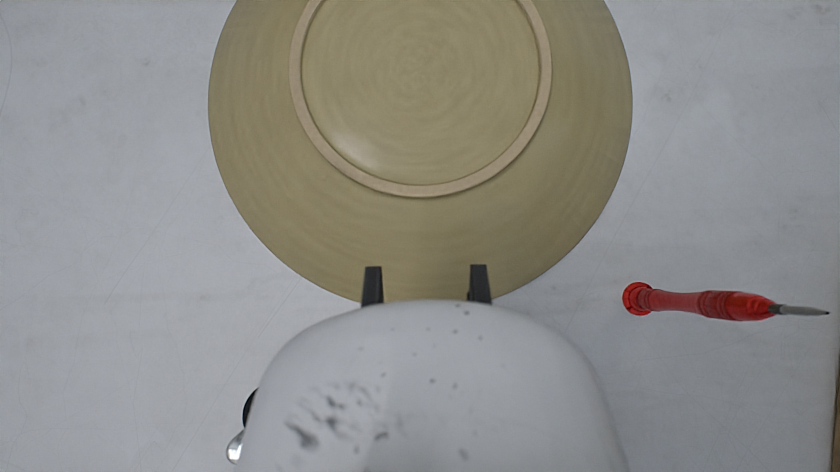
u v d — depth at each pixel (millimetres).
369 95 243
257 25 266
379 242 252
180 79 287
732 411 270
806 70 287
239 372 272
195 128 284
